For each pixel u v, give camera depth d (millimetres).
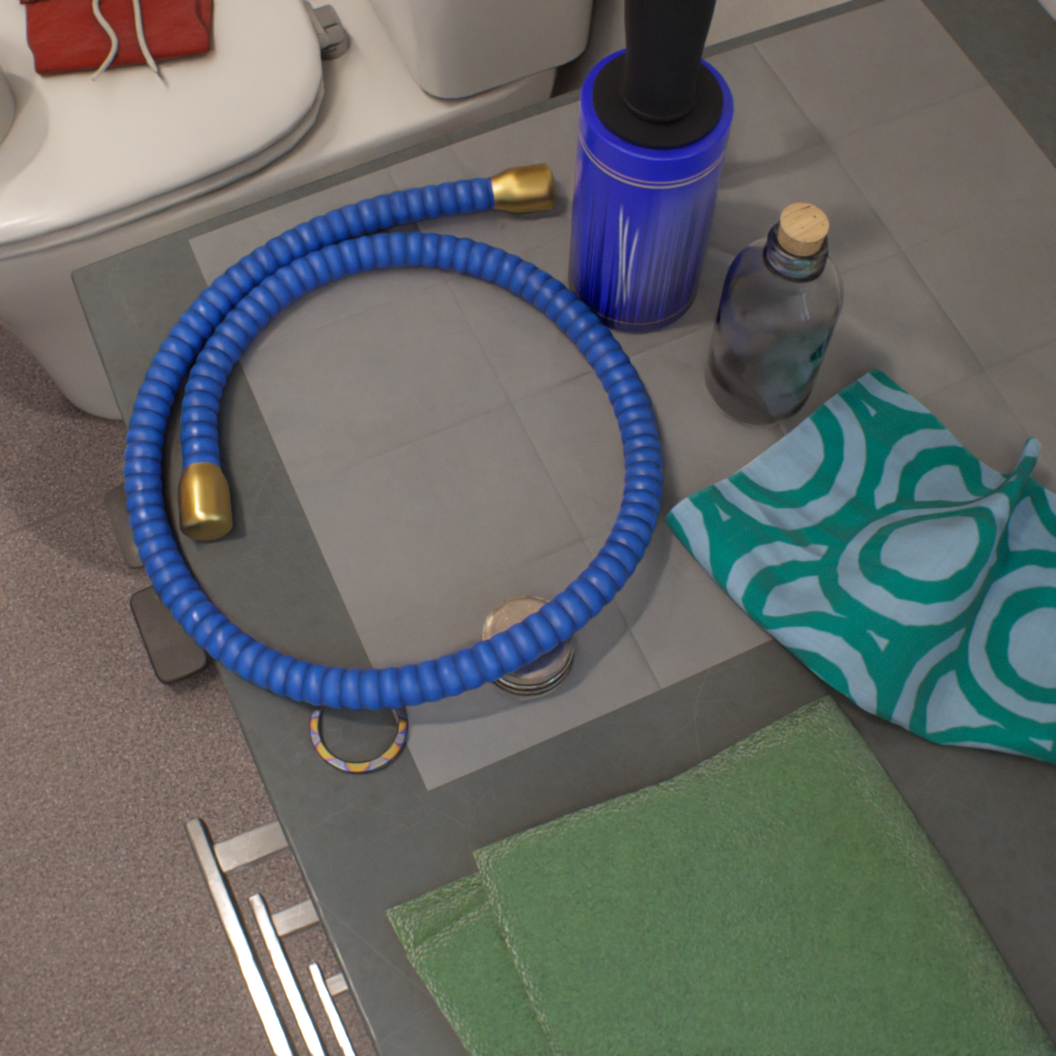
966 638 484
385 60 1145
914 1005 424
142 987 1203
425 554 510
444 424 533
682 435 530
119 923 1228
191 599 490
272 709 485
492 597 502
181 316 543
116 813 1274
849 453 516
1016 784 468
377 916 453
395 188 583
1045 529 507
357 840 464
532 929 438
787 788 456
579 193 501
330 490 522
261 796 1281
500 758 476
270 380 543
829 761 455
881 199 578
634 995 430
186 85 1073
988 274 561
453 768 475
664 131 460
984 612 489
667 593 502
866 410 524
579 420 533
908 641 464
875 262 564
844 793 451
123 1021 1189
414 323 553
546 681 474
